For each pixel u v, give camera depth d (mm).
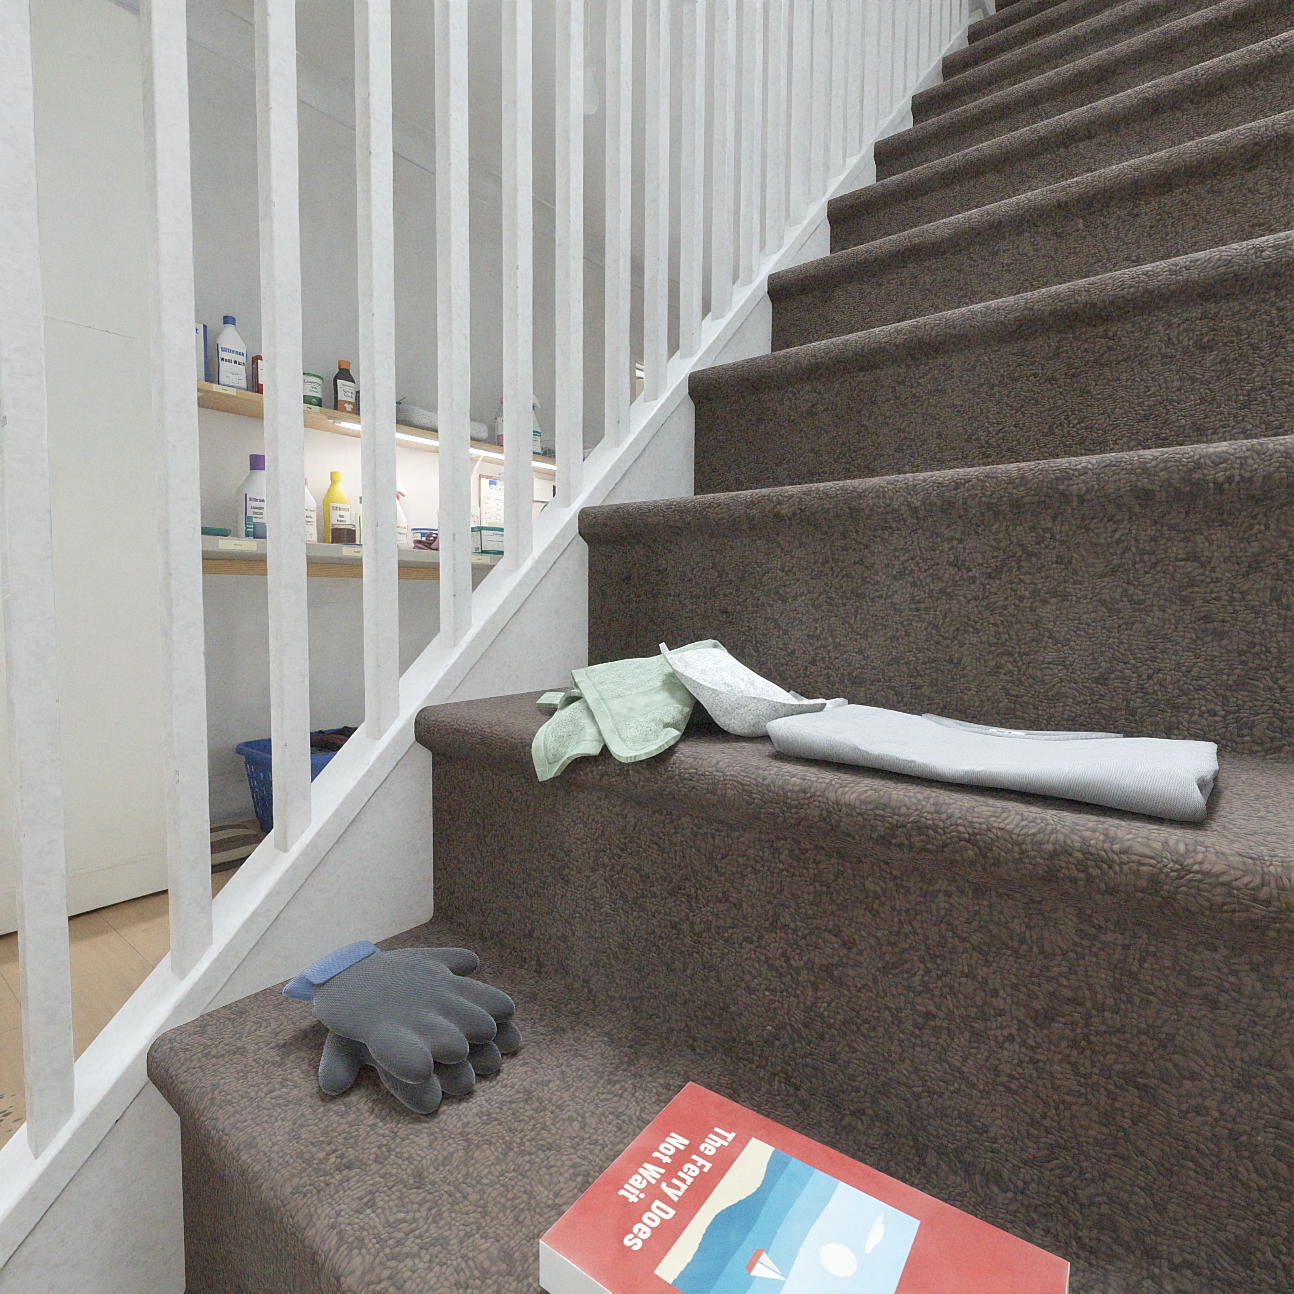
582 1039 499
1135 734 505
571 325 807
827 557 645
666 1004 505
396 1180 377
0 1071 1076
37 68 1465
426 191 2693
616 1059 477
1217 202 796
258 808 2148
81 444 1548
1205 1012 313
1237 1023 306
